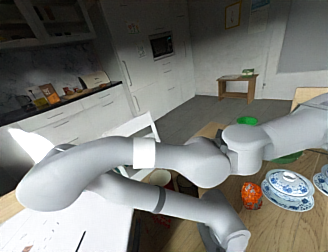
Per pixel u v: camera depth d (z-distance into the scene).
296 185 0.404
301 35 2.045
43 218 0.320
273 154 0.241
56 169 0.174
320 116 0.247
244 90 2.835
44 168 0.175
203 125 2.363
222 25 2.583
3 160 1.602
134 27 2.078
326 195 0.449
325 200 0.438
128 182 0.245
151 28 2.355
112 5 1.837
